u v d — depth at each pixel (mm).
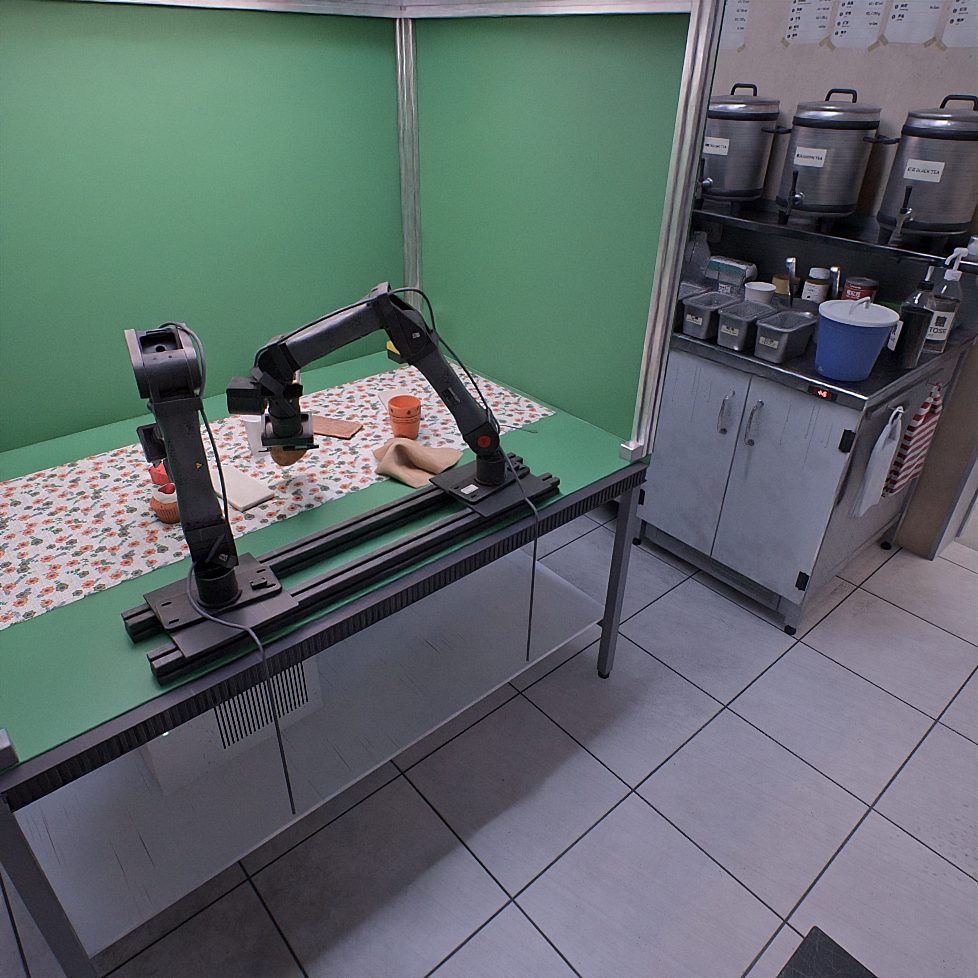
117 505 1486
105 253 1641
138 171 1618
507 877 1599
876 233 2358
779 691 2087
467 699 1741
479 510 1418
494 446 1437
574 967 1445
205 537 1094
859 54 2296
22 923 1493
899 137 2287
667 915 1536
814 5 2346
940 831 1718
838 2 2293
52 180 1518
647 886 1589
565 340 1832
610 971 1440
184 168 1678
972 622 2363
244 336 1946
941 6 2098
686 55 1305
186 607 1141
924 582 2539
